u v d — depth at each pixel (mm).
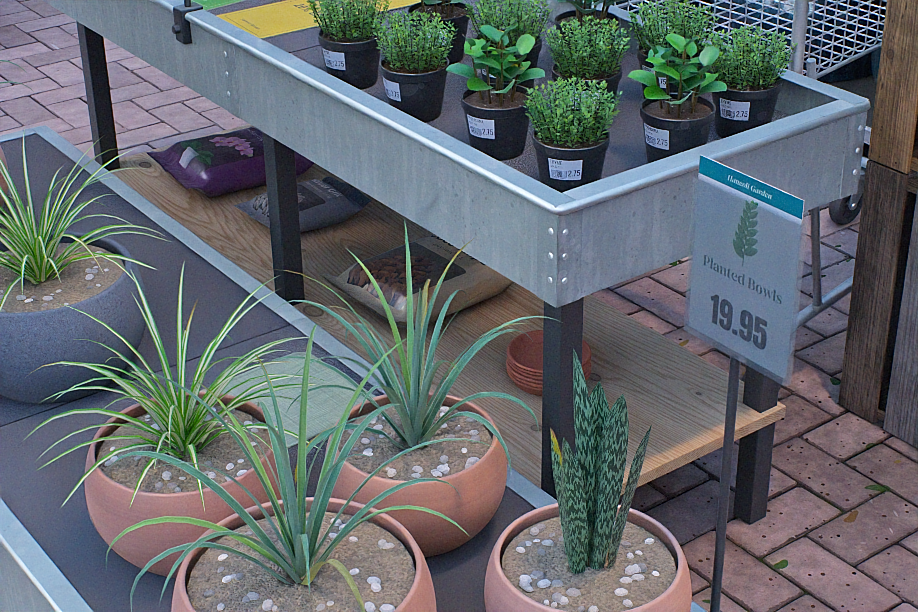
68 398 2359
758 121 2251
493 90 2255
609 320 2765
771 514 2626
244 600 1694
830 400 2935
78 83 4493
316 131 2406
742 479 2577
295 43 2682
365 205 3126
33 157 3213
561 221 1962
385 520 1807
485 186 2070
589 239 2007
